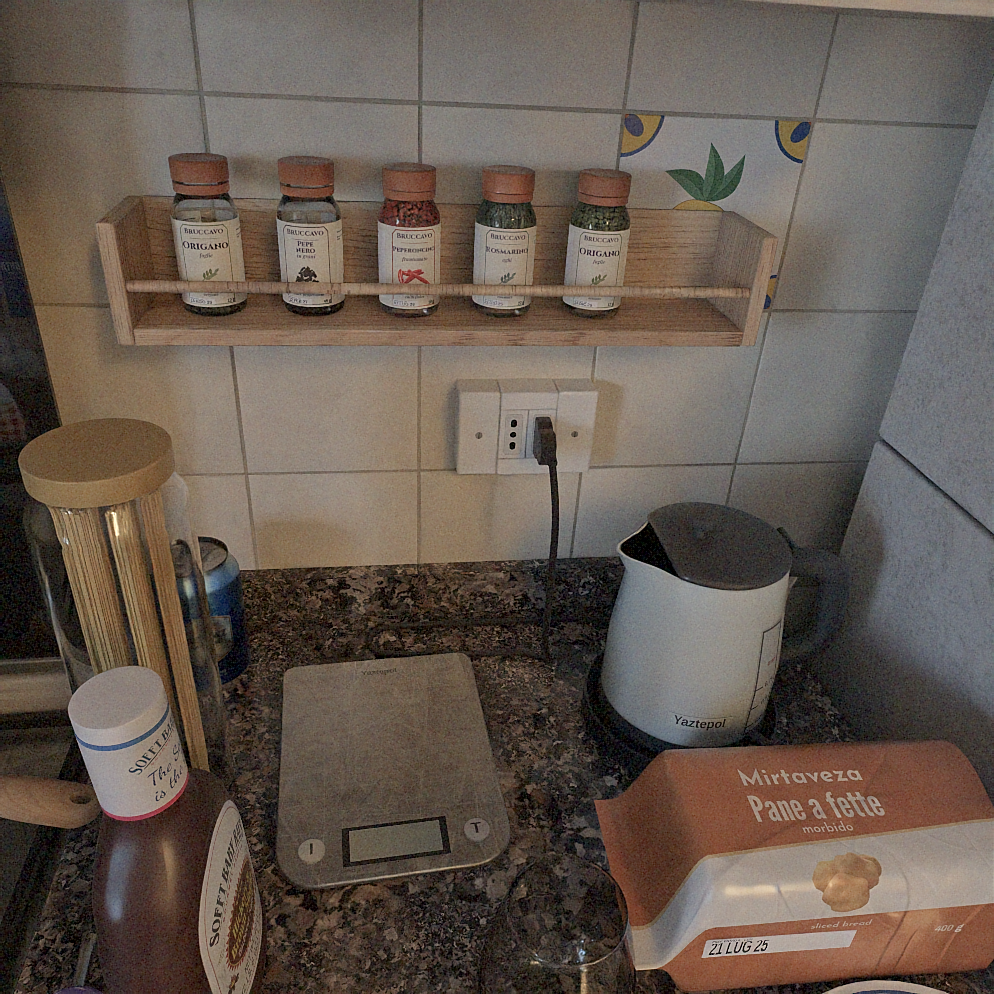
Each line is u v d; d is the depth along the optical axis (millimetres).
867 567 734
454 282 655
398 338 588
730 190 653
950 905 475
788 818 492
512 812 615
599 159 627
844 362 746
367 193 617
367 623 791
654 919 491
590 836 601
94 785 381
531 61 586
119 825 389
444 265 647
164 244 611
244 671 726
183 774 400
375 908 545
